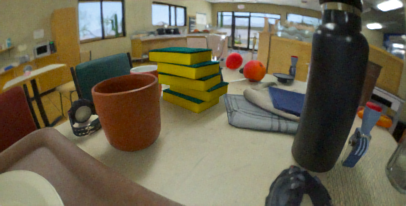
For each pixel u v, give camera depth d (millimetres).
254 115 288
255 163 192
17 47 2079
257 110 306
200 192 157
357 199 106
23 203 98
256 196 148
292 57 507
